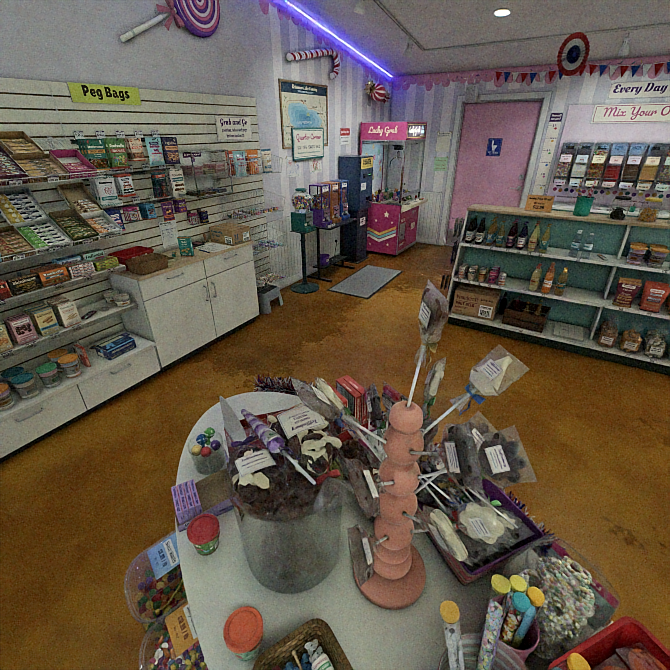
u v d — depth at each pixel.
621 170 4.972
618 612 1.618
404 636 0.646
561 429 2.598
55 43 2.358
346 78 4.980
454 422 2.668
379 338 3.742
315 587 0.716
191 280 3.171
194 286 3.213
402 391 2.987
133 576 1.765
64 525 1.995
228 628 0.606
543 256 3.332
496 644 0.486
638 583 1.720
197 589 0.714
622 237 3.200
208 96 3.323
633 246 3.034
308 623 0.599
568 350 3.485
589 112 4.905
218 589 0.714
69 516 2.042
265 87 3.864
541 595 0.512
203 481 0.902
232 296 3.624
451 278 3.829
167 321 3.072
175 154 2.998
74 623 1.598
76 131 2.545
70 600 1.677
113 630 1.575
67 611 1.638
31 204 2.374
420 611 0.679
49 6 2.290
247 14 3.470
